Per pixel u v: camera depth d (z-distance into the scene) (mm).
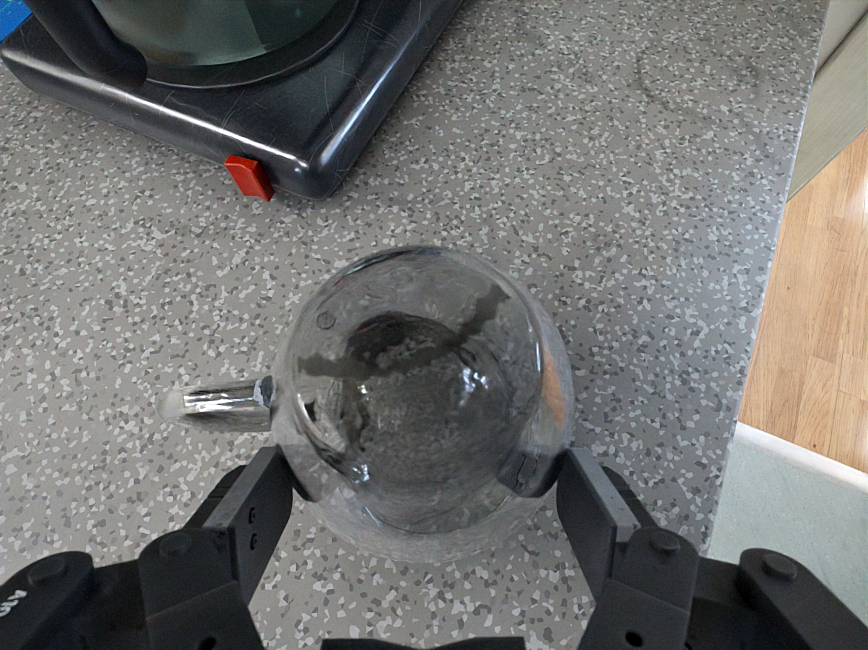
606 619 67
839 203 1321
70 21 139
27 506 177
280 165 200
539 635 159
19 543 172
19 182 236
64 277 215
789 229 1289
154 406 191
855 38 340
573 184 232
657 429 186
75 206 230
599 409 189
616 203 228
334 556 169
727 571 90
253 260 217
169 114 208
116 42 154
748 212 225
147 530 173
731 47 268
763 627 81
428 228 223
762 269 213
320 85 210
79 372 197
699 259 215
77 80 217
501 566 168
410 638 159
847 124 392
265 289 211
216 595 69
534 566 167
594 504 106
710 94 254
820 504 1018
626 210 226
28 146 245
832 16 345
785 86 256
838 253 1258
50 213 229
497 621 161
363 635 160
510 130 246
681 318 204
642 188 231
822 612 75
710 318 204
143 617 81
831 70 363
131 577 85
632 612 68
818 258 1253
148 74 210
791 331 1174
